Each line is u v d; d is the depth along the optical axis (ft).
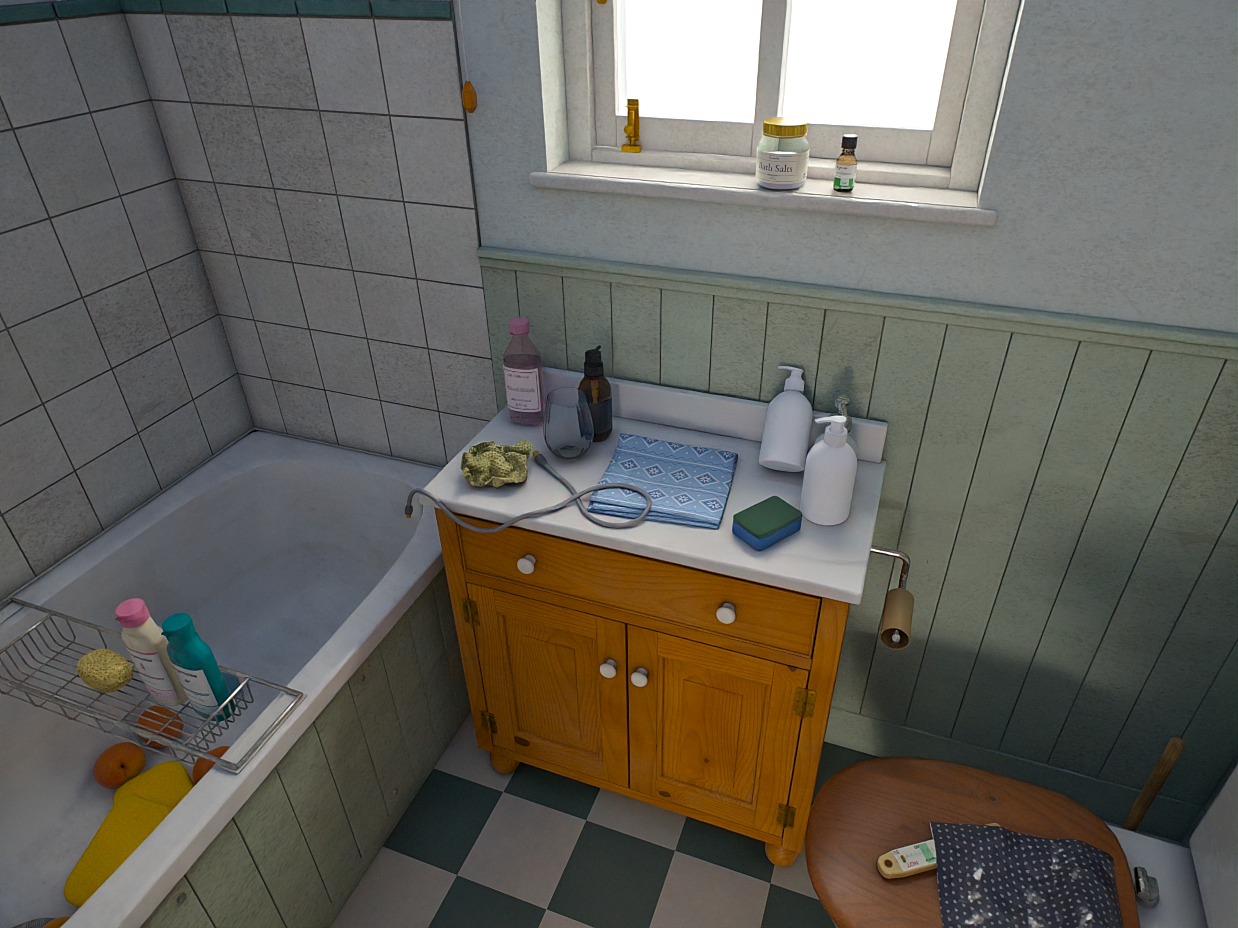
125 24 4.991
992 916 3.616
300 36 4.627
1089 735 5.272
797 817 4.909
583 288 4.835
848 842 3.931
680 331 4.758
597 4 4.341
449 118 4.578
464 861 5.418
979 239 3.960
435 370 5.604
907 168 4.259
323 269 5.480
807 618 4.042
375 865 5.403
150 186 5.358
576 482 4.540
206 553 6.023
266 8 4.593
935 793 4.146
